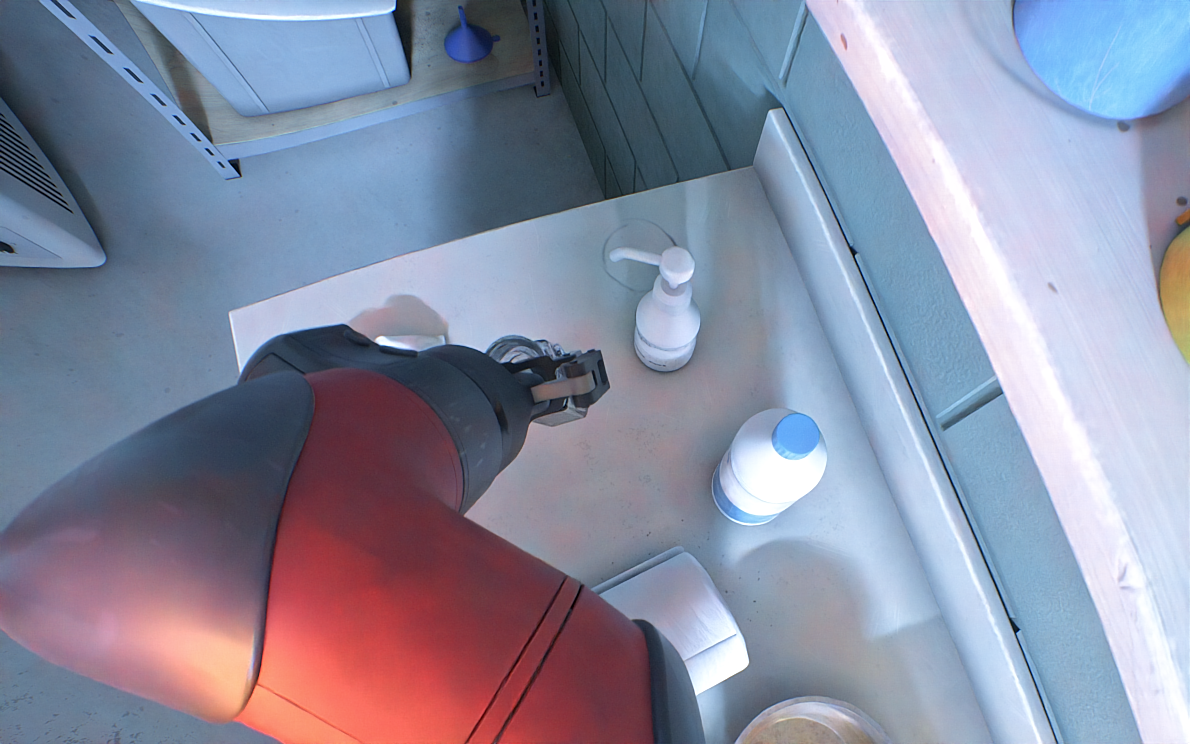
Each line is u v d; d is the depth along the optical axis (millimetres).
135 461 154
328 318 671
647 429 690
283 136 1560
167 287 1551
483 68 1655
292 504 167
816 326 735
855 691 667
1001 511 571
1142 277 178
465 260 700
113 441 1469
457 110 1733
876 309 653
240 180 1624
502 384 334
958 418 592
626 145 1339
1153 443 168
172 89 1541
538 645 179
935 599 694
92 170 1583
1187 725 157
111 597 146
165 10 1356
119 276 1542
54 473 1444
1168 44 169
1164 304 175
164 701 166
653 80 1040
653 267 724
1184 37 168
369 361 265
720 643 537
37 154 1514
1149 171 186
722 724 645
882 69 185
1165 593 161
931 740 667
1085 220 179
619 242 725
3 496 1427
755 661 660
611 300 712
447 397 272
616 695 179
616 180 1532
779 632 668
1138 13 165
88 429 1468
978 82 184
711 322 721
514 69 1665
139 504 148
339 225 1633
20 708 1358
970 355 540
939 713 673
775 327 729
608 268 718
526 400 357
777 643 666
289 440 176
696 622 532
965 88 183
